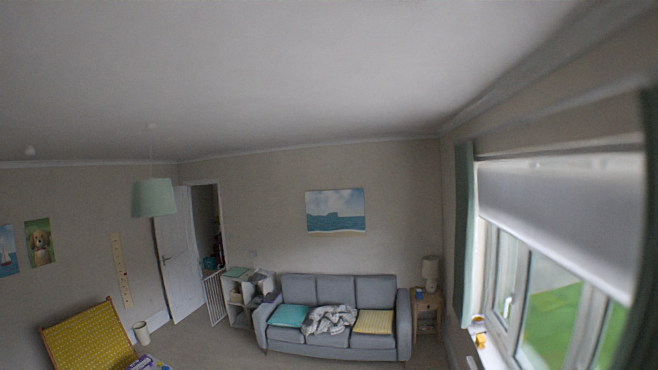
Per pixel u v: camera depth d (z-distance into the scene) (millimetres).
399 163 3081
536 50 669
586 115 536
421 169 3046
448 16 556
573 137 617
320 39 673
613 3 292
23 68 199
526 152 988
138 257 2594
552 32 532
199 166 3521
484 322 1760
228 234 3481
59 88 405
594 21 391
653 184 247
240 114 1411
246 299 3107
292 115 1622
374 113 1765
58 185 1373
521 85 919
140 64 542
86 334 1189
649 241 252
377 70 953
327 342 2380
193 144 2246
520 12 480
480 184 1725
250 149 3283
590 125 522
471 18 553
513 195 1190
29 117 411
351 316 2585
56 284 1183
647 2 196
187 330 2830
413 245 3104
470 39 671
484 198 1640
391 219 3128
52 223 1255
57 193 1355
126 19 335
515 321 1231
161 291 2941
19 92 250
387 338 2318
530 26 533
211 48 600
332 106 1488
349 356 2386
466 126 1879
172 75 691
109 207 2165
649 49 241
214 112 1267
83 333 1159
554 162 797
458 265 1859
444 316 2817
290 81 993
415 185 3066
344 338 2376
